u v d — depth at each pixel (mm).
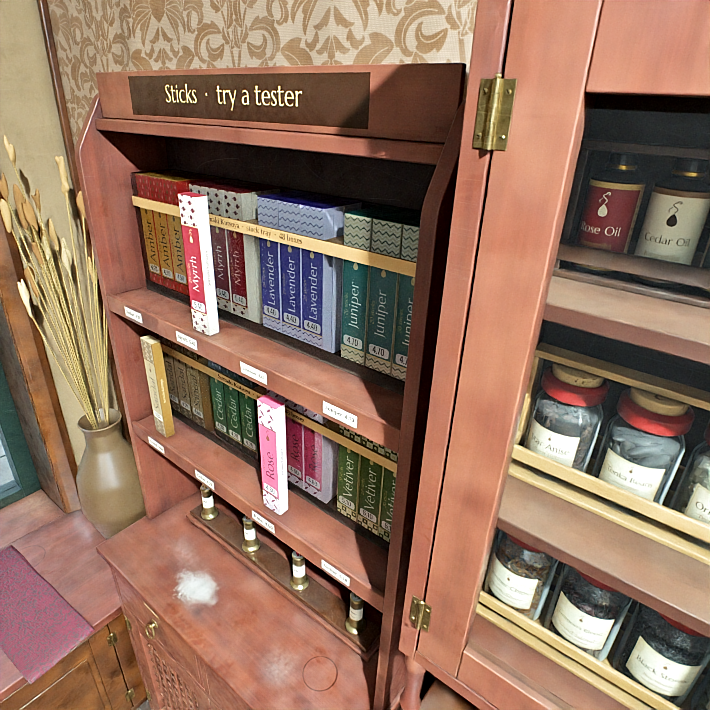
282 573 1126
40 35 1179
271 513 916
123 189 970
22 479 1660
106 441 1379
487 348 408
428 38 626
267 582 1129
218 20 840
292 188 833
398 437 622
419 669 634
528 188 345
